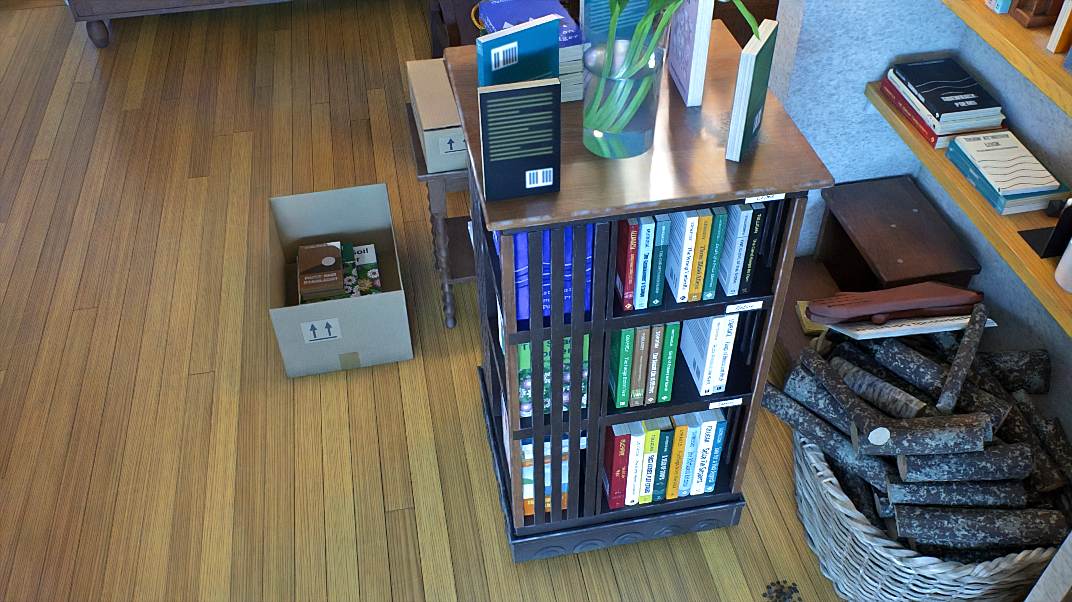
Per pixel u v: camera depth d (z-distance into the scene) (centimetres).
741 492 199.8
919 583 167.2
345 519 209.3
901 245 209.2
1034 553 154.3
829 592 194.6
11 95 343.0
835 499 174.7
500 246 140.8
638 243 148.2
